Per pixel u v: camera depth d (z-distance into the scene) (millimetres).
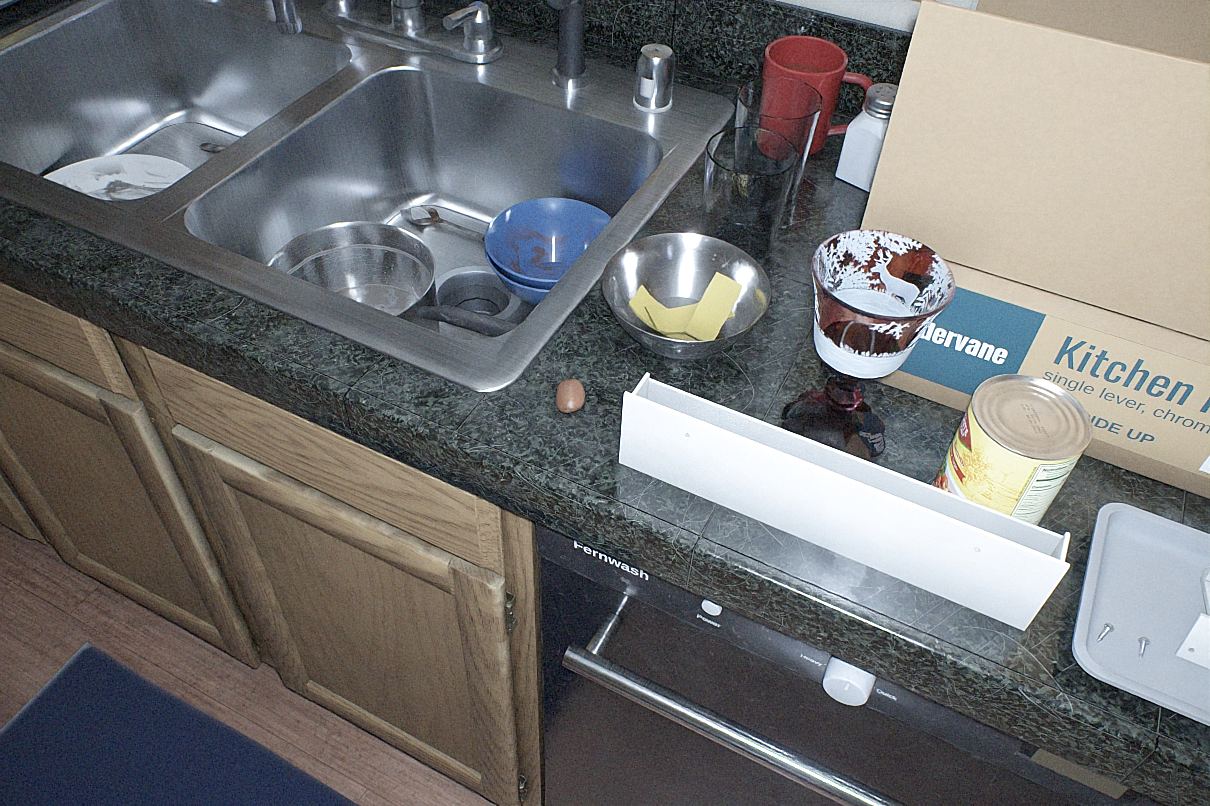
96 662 1577
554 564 840
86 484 1272
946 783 771
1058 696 598
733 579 669
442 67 1120
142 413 1032
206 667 1581
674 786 1031
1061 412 628
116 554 1418
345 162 1109
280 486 963
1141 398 680
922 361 749
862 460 655
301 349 795
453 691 1129
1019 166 604
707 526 681
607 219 1105
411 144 1185
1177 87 527
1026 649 620
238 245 998
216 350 809
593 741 1056
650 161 1041
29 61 1154
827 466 672
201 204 934
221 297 837
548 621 917
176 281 850
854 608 638
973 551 603
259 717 1524
